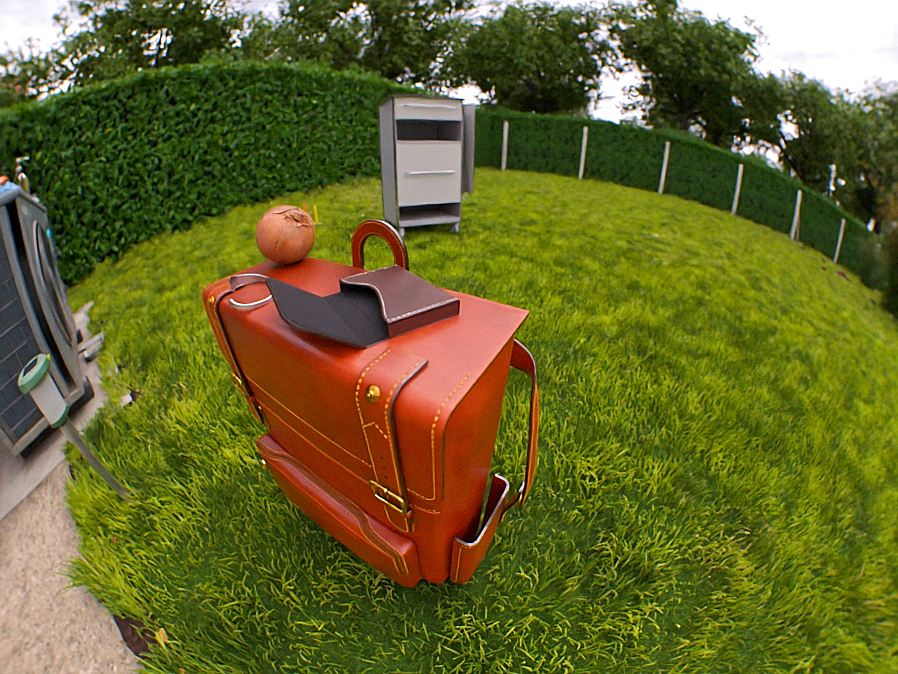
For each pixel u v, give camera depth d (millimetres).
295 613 315
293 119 3756
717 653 163
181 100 2191
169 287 1349
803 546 223
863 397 483
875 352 696
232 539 401
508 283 1333
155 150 2187
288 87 3392
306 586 358
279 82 3209
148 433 562
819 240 5381
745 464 477
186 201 2753
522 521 442
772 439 519
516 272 1358
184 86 2131
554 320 1028
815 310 1198
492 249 1669
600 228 2384
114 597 178
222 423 631
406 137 1925
